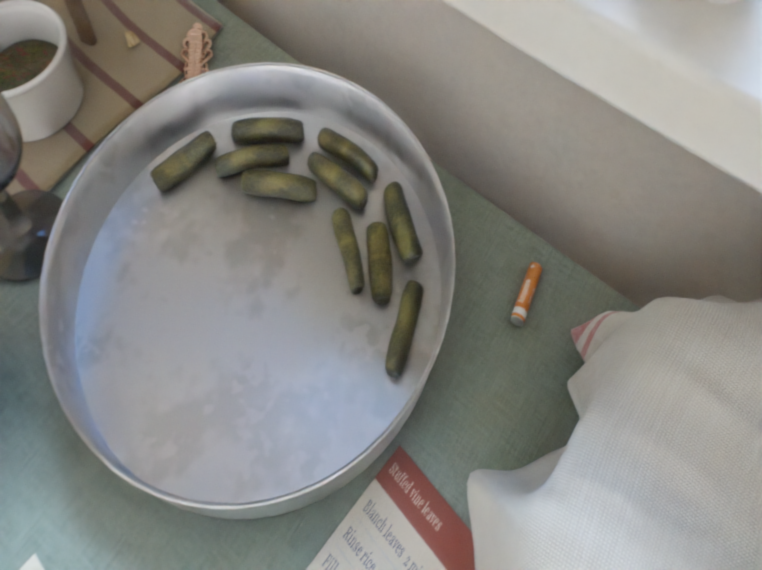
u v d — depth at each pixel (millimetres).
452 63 500
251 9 643
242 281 455
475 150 543
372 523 386
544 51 269
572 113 452
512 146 511
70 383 399
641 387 298
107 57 549
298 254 466
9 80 496
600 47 251
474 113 517
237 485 392
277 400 416
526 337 444
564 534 270
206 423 408
